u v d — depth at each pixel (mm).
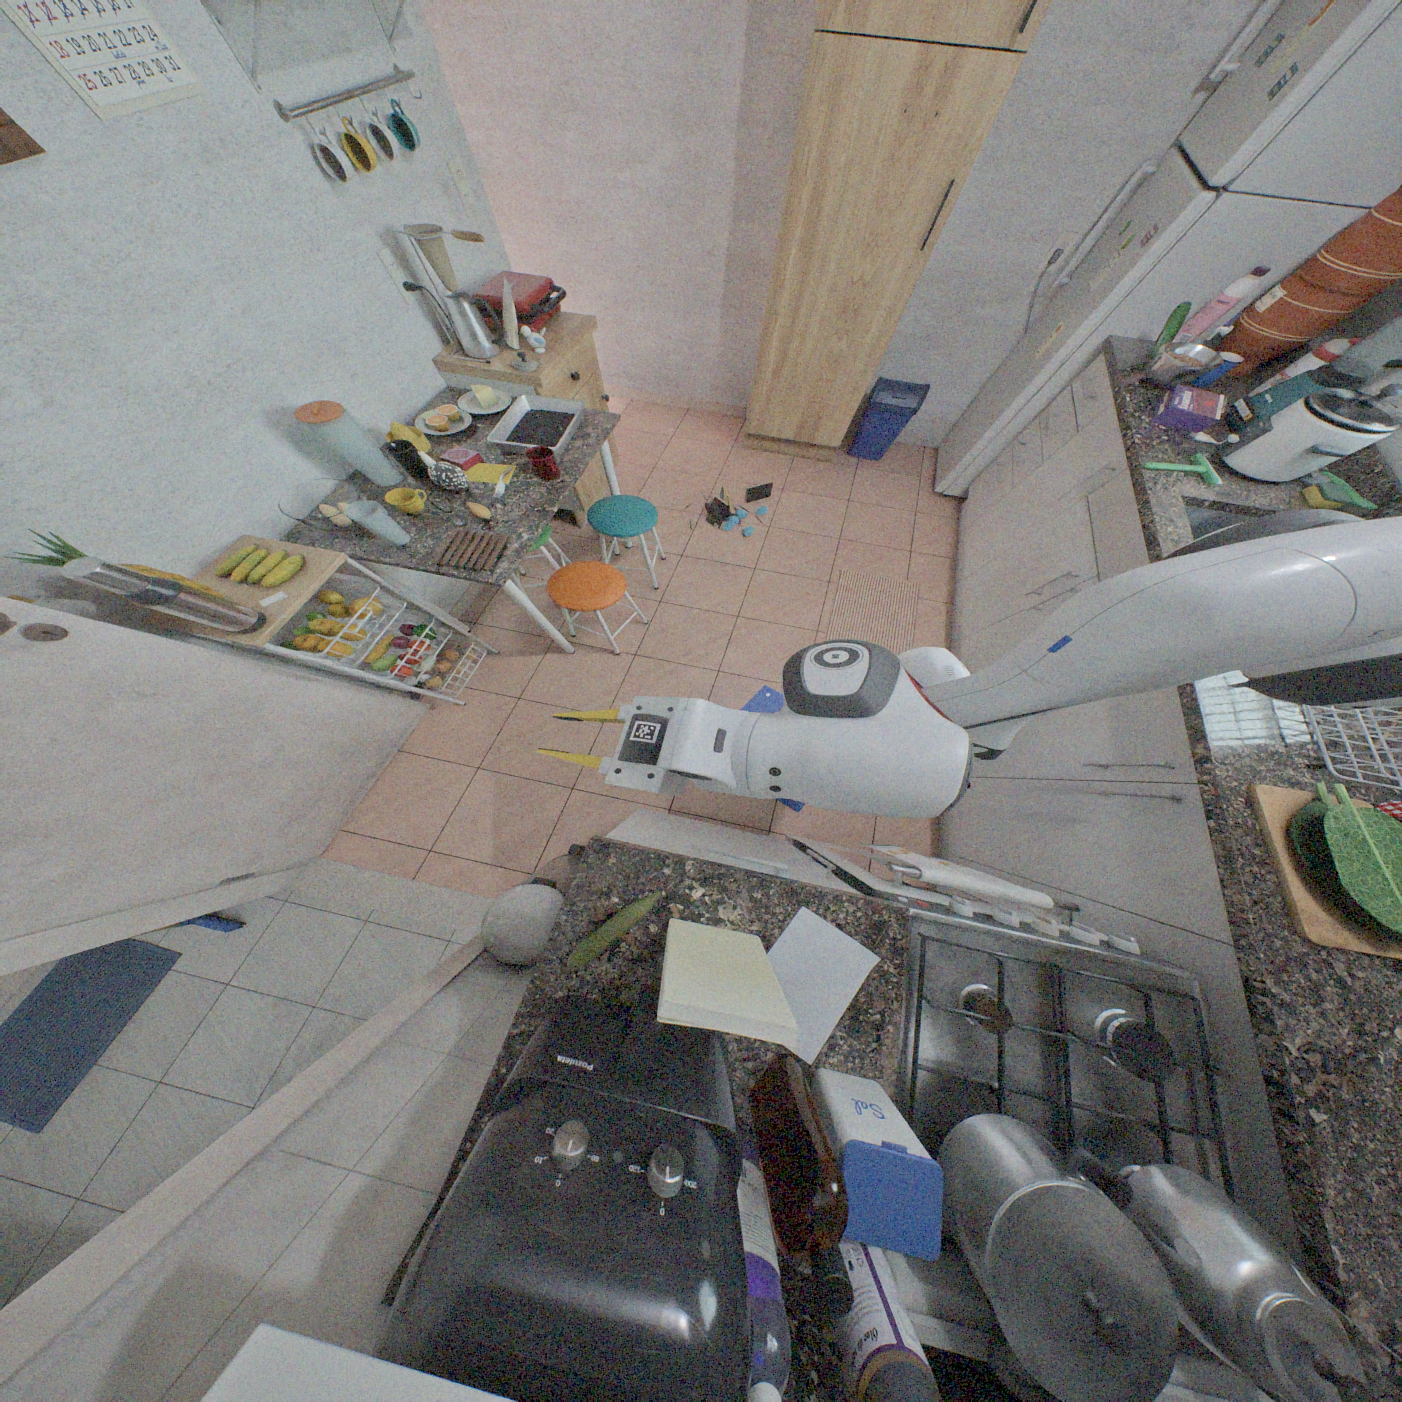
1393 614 186
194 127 695
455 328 1192
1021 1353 359
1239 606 197
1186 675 230
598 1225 267
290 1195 435
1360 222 965
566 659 1705
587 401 1578
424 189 1072
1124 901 782
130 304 693
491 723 1571
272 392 913
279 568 864
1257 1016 557
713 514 2015
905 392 1954
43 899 751
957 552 2052
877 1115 439
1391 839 597
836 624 1822
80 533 724
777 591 1904
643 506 1496
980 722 313
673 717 224
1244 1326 374
